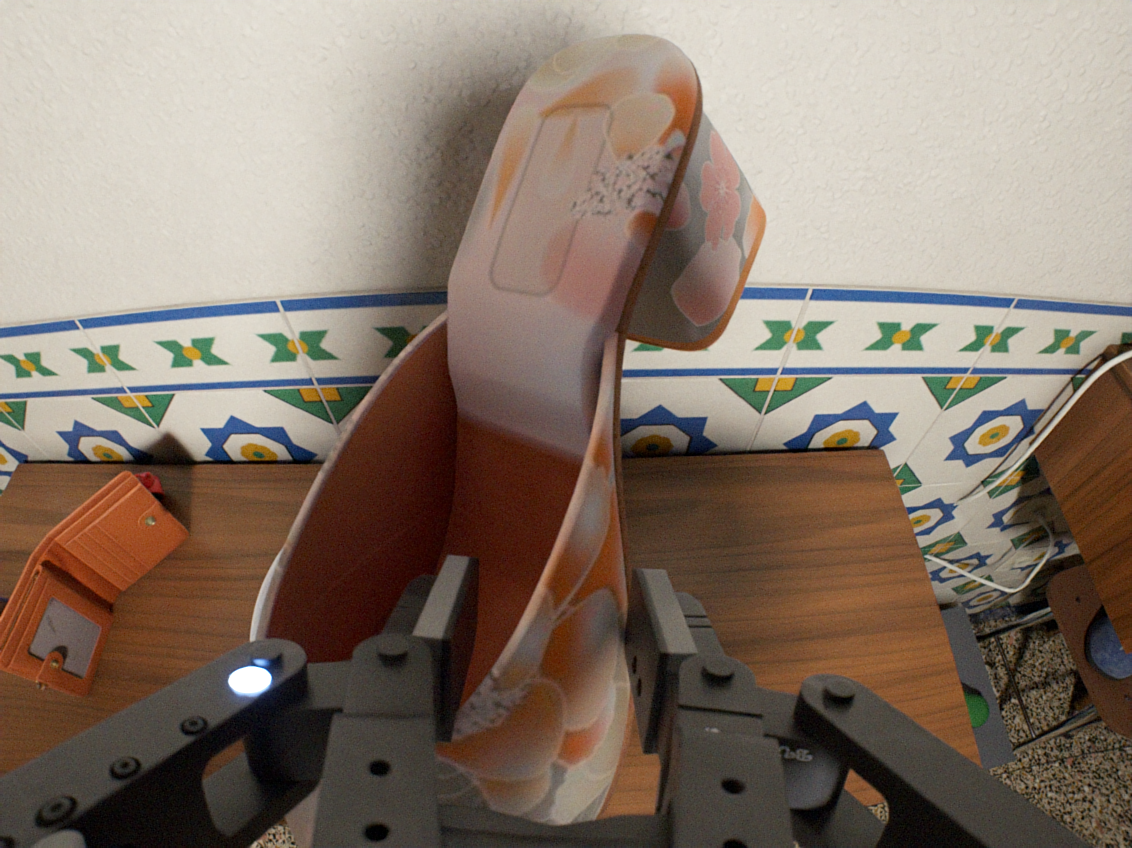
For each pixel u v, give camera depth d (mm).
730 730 73
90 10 242
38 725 387
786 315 440
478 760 104
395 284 414
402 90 303
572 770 114
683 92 118
